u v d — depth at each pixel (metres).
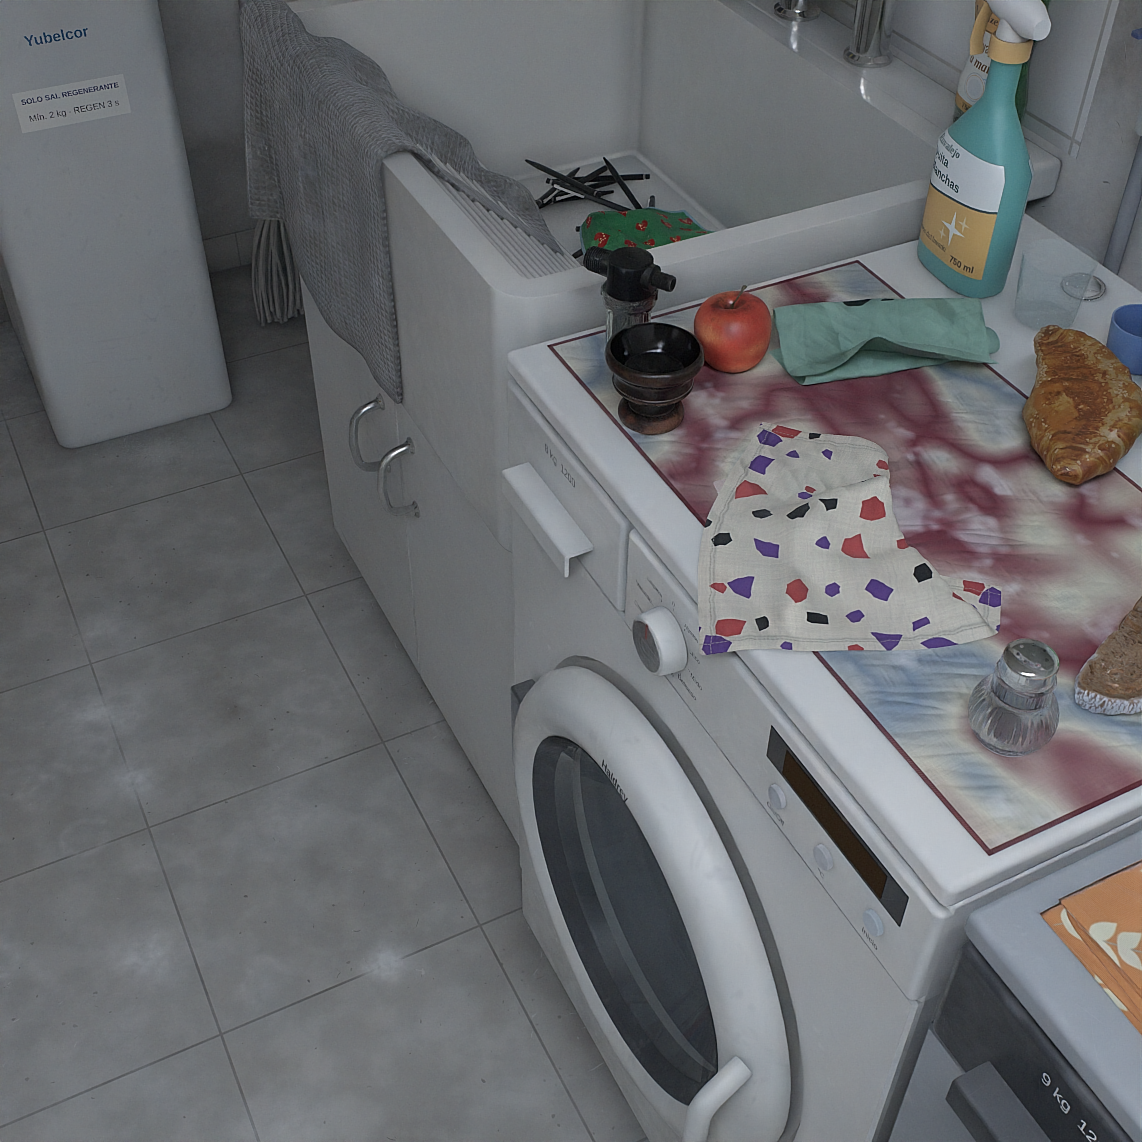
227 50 2.610
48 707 2.011
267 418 2.514
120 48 2.059
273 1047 1.634
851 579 0.966
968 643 0.933
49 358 2.314
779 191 1.666
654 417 1.085
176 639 2.112
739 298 1.139
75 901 1.776
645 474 1.061
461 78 1.771
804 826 0.933
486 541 1.472
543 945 1.702
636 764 1.101
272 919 1.760
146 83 2.107
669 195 1.870
